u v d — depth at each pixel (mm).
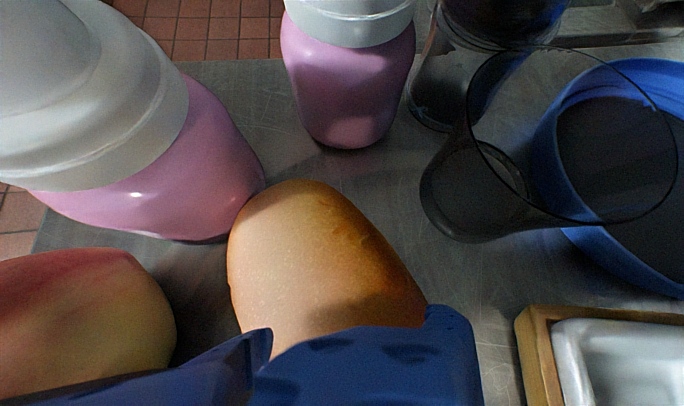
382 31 115
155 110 86
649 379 141
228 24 1426
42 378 90
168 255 166
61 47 70
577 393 116
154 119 86
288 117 208
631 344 131
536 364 132
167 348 124
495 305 170
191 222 126
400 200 190
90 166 80
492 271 177
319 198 139
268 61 226
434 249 180
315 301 111
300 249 121
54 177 78
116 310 109
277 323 109
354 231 130
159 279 161
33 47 66
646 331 125
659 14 344
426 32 308
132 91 79
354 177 194
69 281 106
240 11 1469
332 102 146
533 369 137
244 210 145
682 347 130
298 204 135
